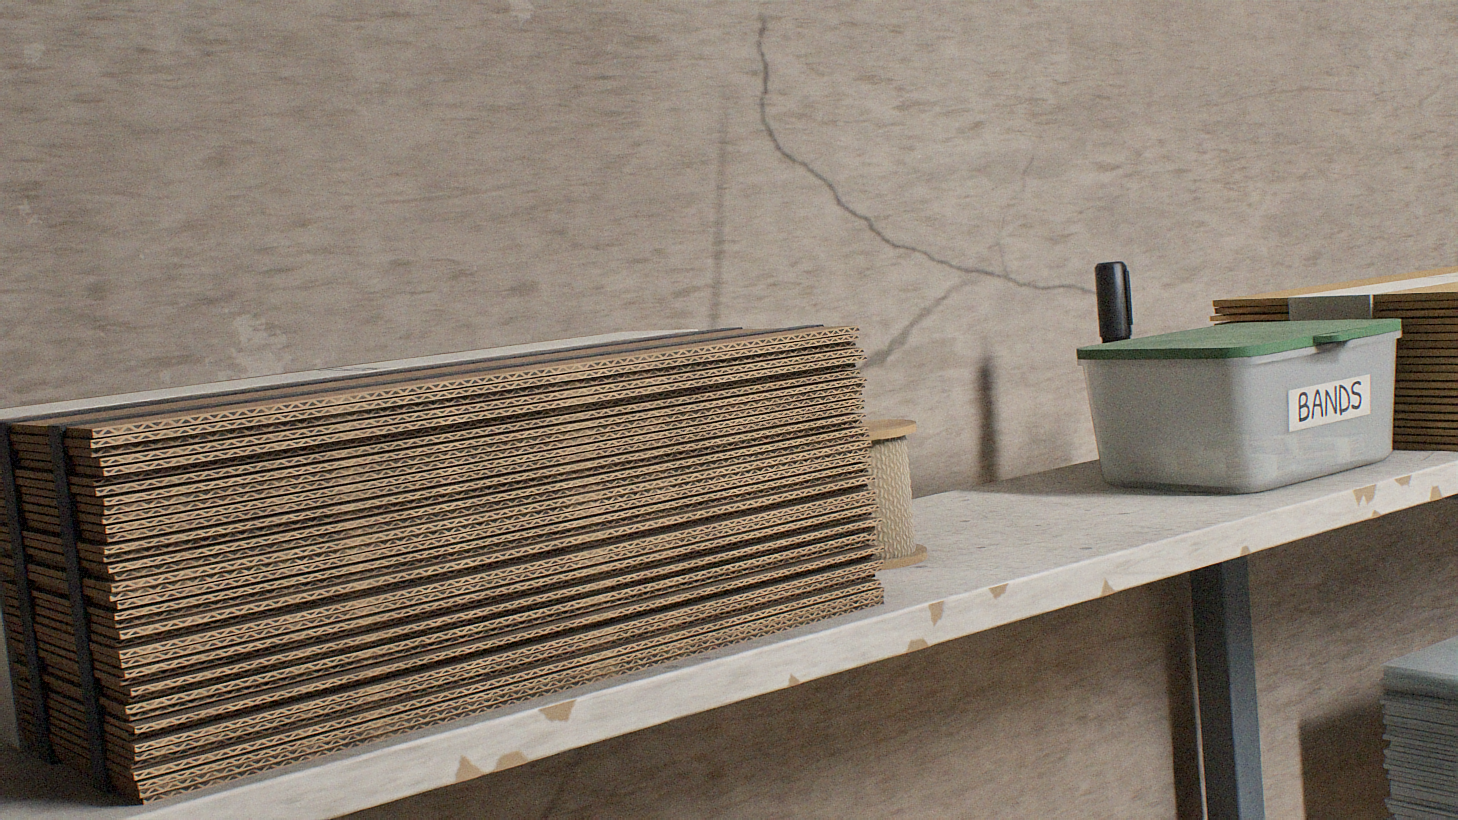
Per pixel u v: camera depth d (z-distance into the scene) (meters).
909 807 1.161
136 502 0.573
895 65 1.144
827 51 1.109
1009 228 1.210
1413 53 1.506
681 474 0.713
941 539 0.931
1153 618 1.308
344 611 0.618
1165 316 1.312
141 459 0.574
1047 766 1.241
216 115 0.871
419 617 0.639
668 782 1.042
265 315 0.887
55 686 0.632
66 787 0.607
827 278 1.112
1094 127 1.261
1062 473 1.129
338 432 0.621
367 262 0.921
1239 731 1.282
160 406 0.648
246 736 0.601
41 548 0.623
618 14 1.013
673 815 1.045
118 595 0.570
